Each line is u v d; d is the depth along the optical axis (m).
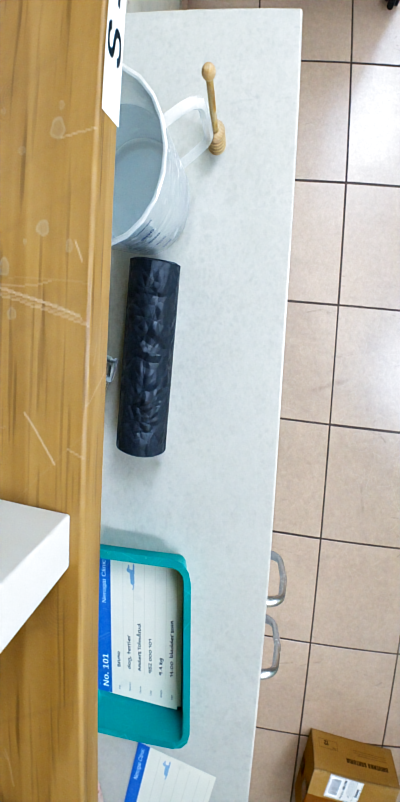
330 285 1.295
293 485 1.343
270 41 0.431
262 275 0.444
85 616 0.149
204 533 0.468
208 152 0.447
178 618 0.473
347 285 1.286
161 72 0.452
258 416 0.451
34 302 0.143
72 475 0.143
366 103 1.250
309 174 1.290
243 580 0.463
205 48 0.442
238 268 0.448
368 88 1.246
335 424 1.313
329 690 1.353
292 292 1.315
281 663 1.377
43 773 0.153
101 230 0.144
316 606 1.348
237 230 0.446
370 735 1.336
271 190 0.438
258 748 1.406
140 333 0.413
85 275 0.139
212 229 0.450
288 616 1.366
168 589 0.473
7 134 0.142
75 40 0.136
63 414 0.143
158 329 0.414
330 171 1.279
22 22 0.139
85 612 0.148
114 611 0.486
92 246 0.139
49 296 0.142
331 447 1.317
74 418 0.142
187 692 0.444
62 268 0.140
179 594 0.471
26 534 0.128
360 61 1.246
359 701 1.337
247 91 0.437
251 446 0.454
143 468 0.477
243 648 0.467
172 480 0.471
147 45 0.453
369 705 1.332
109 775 0.506
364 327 1.283
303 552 1.347
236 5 1.301
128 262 0.468
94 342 0.144
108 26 0.136
